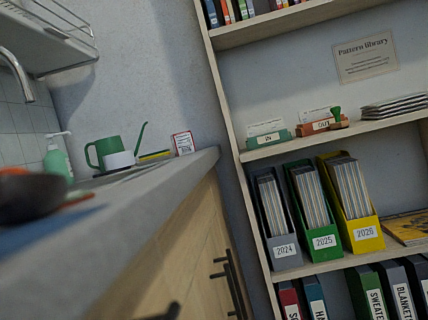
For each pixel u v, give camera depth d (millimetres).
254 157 1085
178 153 1263
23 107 1267
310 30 1384
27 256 181
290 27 1327
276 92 1411
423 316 1182
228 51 1412
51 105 1455
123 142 1483
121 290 341
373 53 1372
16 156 1162
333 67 1389
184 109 1454
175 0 1424
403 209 1411
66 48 1186
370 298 1151
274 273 1180
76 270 198
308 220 1182
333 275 1450
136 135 1476
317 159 1369
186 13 1425
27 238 236
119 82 1465
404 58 1368
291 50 1395
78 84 1477
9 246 223
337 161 1234
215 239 973
